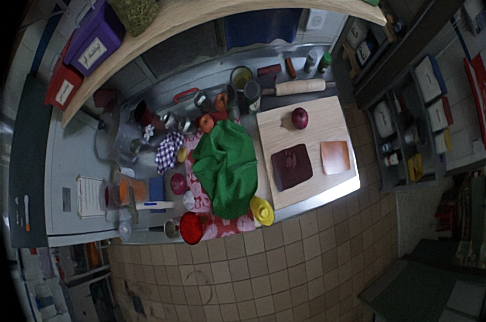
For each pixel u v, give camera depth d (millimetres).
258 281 1357
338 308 1280
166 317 1250
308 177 602
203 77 698
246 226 596
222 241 1416
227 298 1325
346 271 1351
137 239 578
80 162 404
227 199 599
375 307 946
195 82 694
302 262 1386
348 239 1407
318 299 1312
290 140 628
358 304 1273
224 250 1403
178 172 630
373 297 1085
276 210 589
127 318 1184
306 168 607
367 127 1599
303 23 543
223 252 1400
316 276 1356
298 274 1365
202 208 608
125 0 149
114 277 1278
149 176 626
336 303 1293
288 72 702
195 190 618
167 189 618
